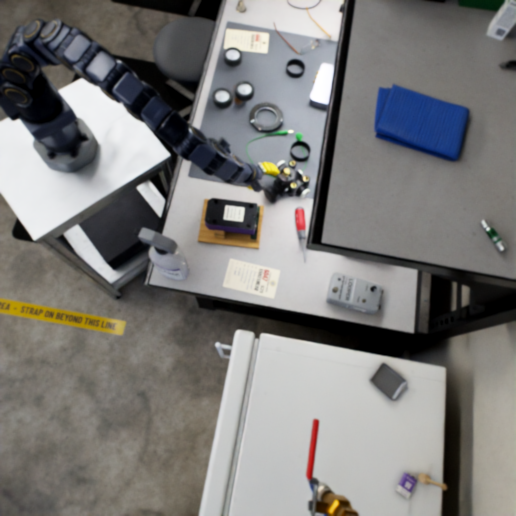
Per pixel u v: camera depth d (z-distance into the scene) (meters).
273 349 1.007
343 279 1.070
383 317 1.091
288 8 1.398
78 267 1.376
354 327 1.640
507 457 0.875
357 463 0.942
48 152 1.118
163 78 2.213
